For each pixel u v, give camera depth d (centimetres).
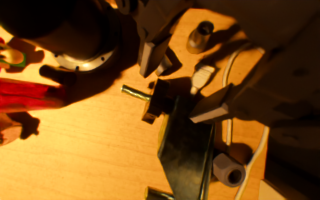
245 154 16.5
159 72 16.0
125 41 19.4
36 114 20.6
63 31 9.7
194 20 18.3
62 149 19.7
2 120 18.1
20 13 7.9
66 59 14.9
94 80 19.7
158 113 12.2
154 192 11.9
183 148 13.0
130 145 18.4
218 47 17.7
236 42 17.5
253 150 16.5
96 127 19.2
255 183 16.2
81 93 19.8
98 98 19.4
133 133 18.5
